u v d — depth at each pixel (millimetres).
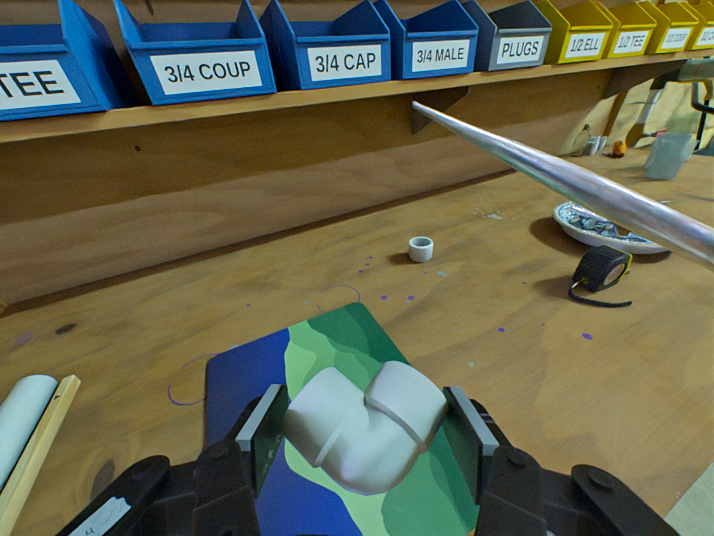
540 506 62
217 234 573
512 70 470
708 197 570
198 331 373
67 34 242
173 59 278
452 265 449
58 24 339
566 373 271
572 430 228
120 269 525
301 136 551
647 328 307
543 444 222
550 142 900
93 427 271
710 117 1334
